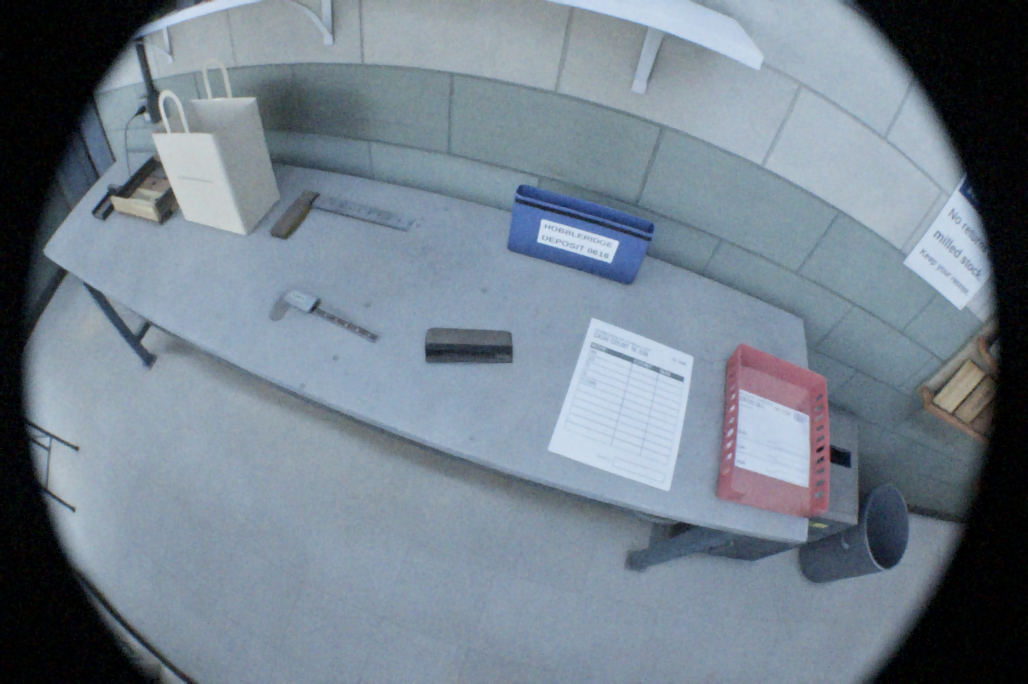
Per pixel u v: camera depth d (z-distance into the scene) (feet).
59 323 5.324
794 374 2.636
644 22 1.244
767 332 2.944
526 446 2.338
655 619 4.397
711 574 4.714
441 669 3.918
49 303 5.506
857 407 3.652
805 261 2.666
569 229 2.728
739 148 2.232
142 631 3.236
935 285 2.156
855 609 4.302
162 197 2.827
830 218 2.302
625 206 2.909
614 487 2.261
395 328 2.629
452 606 4.339
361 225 3.050
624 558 4.796
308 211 3.090
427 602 4.330
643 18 1.231
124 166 3.451
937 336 2.486
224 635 3.618
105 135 3.415
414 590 4.386
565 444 2.363
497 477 5.199
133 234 2.868
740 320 2.967
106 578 3.437
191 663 3.251
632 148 2.522
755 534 2.193
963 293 2.018
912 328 2.591
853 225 2.245
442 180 3.191
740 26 1.466
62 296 5.654
